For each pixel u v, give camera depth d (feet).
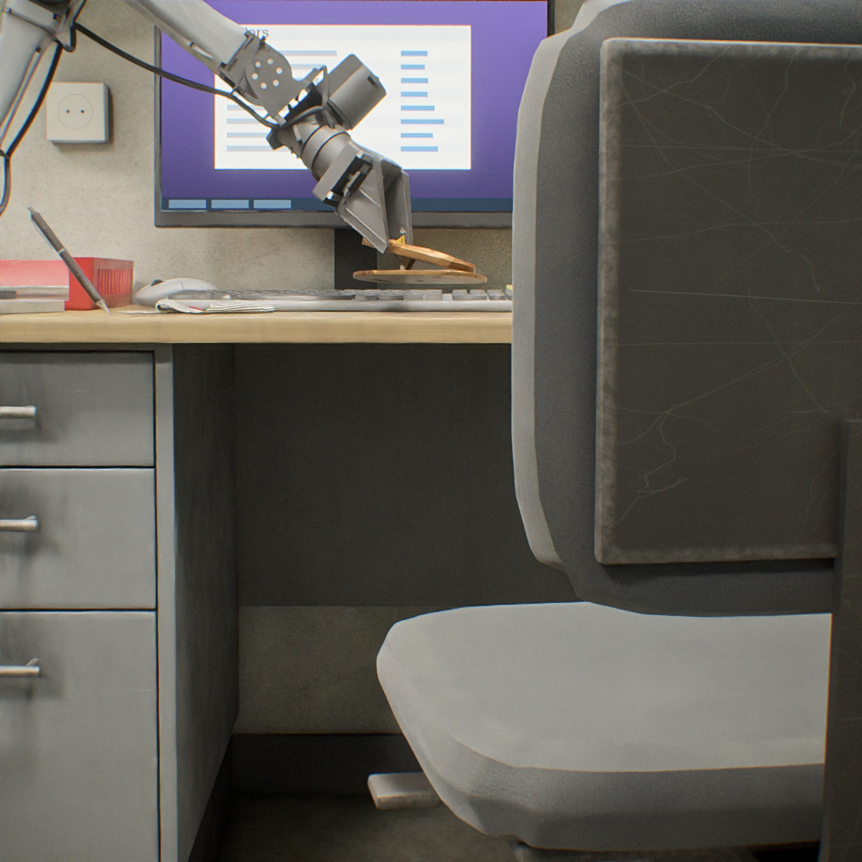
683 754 2.875
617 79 2.507
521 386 2.613
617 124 2.513
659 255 2.543
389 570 6.783
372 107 5.343
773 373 2.595
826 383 2.613
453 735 3.036
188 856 5.154
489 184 6.301
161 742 4.860
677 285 2.553
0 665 4.840
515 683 3.370
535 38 6.301
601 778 2.815
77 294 5.588
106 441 4.787
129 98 6.816
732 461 2.594
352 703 7.039
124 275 6.411
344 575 6.783
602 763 2.841
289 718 7.042
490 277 6.892
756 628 3.929
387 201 5.290
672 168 2.535
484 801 2.882
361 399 6.723
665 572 2.623
